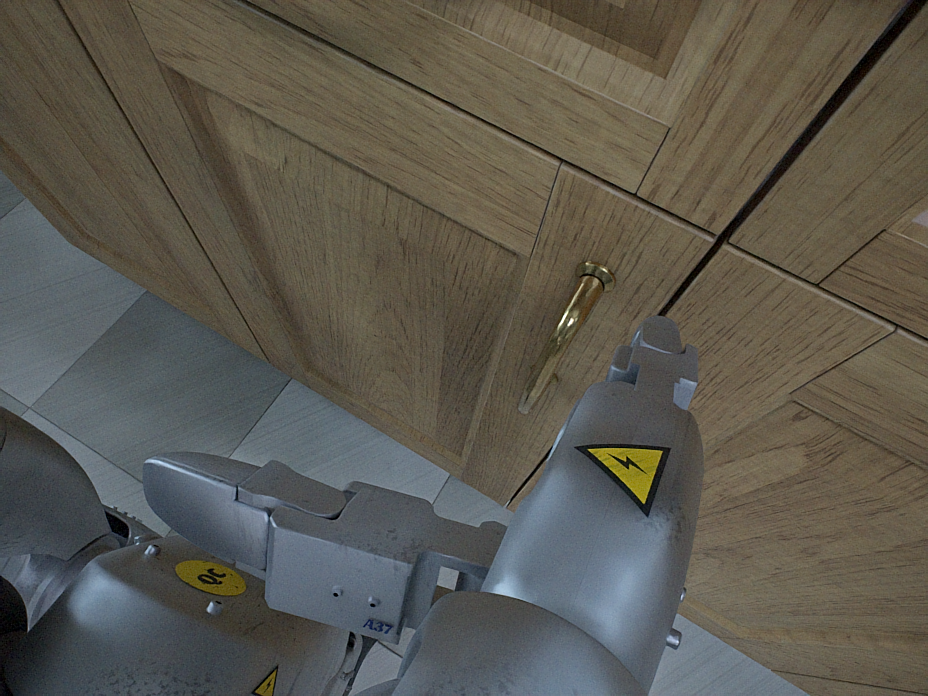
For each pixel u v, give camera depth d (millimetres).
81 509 460
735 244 228
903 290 206
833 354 247
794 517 383
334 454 914
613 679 98
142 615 183
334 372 703
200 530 151
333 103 289
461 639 99
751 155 195
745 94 180
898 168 174
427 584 140
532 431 506
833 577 425
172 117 392
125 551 215
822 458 316
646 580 118
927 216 185
